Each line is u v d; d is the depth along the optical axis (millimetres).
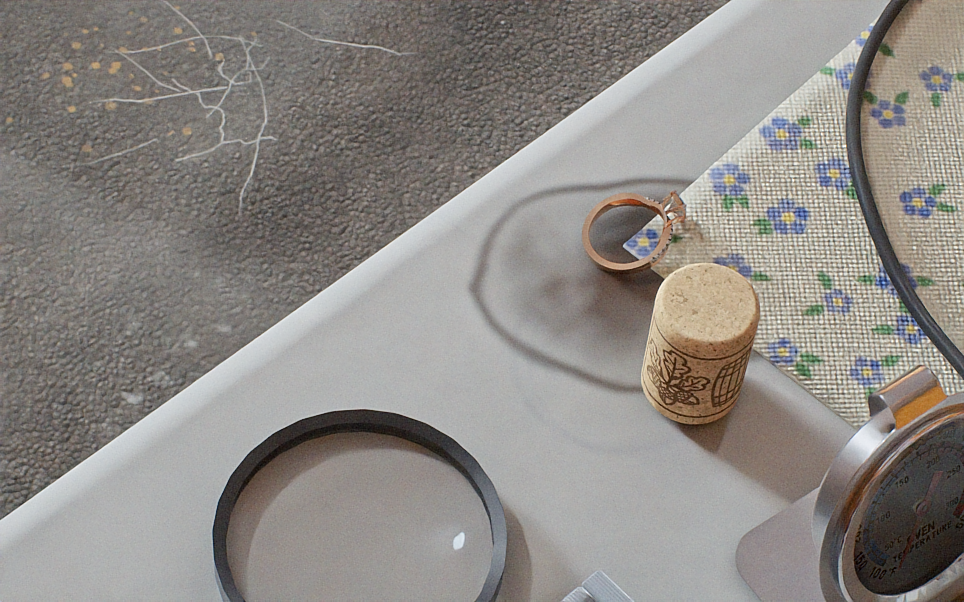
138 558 564
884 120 640
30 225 1502
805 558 570
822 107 642
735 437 589
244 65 1576
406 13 1605
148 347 1460
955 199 628
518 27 1604
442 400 590
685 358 565
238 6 1601
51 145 1534
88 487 573
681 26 1612
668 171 630
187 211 1514
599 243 617
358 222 1516
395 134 1553
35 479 1410
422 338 599
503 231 617
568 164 629
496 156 1549
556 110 1570
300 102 1562
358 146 1547
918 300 606
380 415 578
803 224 622
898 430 521
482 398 591
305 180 1531
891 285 613
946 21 659
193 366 1455
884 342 604
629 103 641
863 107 642
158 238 1502
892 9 655
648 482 581
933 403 524
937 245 620
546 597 564
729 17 659
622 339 602
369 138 1551
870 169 631
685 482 582
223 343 1465
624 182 626
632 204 617
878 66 650
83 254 1493
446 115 1563
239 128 1549
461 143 1552
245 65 1576
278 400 588
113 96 1557
